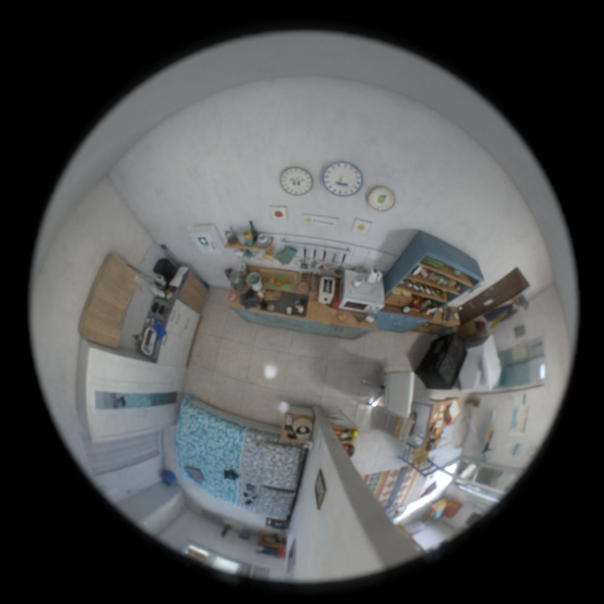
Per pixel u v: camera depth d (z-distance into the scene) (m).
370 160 0.645
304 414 1.633
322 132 0.534
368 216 1.069
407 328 2.233
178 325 1.930
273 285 1.876
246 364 2.307
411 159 0.530
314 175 0.838
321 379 2.255
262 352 2.392
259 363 2.323
